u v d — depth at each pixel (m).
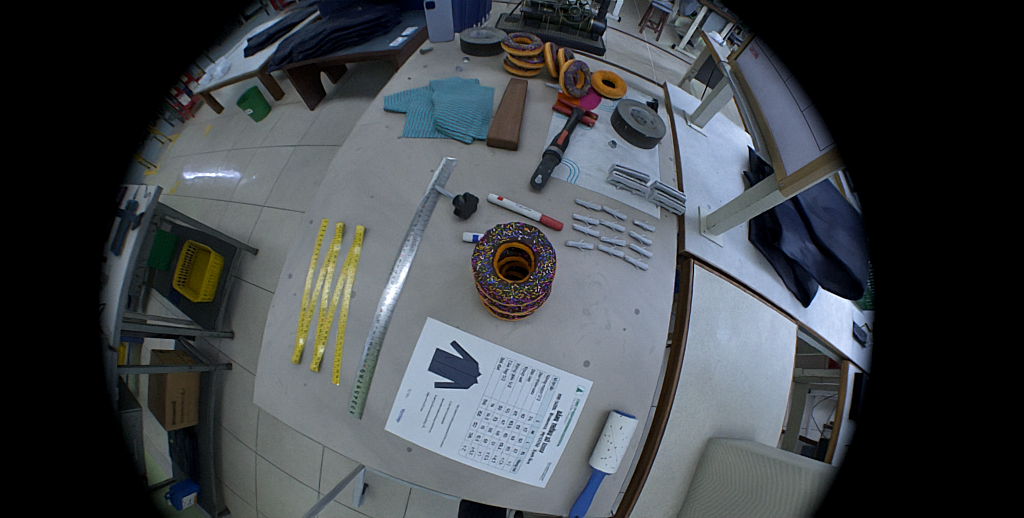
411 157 0.472
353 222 0.453
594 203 0.464
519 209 0.444
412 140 0.479
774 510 0.187
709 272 0.452
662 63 1.543
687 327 0.436
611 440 0.365
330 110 1.363
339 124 1.340
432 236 0.450
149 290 1.171
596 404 0.417
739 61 0.255
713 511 0.302
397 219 0.454
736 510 0.256
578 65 0.417
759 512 0.211
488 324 0.432
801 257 0.360
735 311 0.442
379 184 0.464
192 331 0.829
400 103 0.486
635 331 0.433
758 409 0.412
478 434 0.408
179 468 0.848
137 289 0.553
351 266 0.440
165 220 1.010
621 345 0.430
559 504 0.391
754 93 0.243
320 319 0.428
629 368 0.425
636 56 1.531
